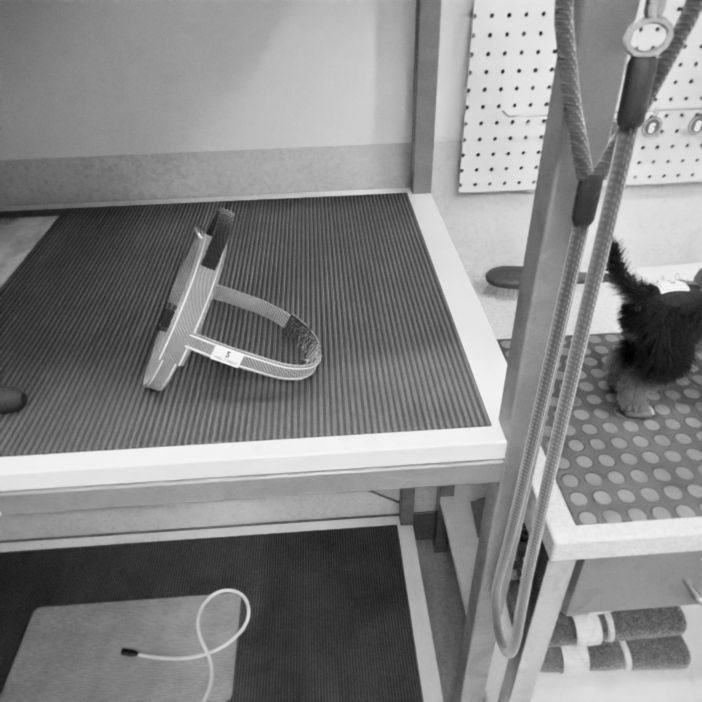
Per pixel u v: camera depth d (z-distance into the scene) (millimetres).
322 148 978
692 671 1097
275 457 517
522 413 504
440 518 1483
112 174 980
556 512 682
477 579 668
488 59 893
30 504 526
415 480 542
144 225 902
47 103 910
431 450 524
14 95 900
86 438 534
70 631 1283
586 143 348
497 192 1043
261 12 858
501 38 877
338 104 939
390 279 753
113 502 532
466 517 1385
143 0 840
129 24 856
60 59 876
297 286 744
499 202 1054
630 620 1065
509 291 1078
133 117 930
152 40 870
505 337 963
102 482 520
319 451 520
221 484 528
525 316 454
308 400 570
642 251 1131
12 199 993
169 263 801
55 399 579
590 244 1115
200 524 1511
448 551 1570
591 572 726
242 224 897
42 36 857
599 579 736
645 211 1083
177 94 915
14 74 884
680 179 1025
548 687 1080
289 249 827
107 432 540
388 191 998
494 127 952
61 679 1202
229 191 1009
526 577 537
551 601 755
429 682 1189
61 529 1487
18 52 867
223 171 989
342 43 889
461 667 793
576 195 371
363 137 972
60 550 1453
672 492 698
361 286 741
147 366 602
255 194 1016
